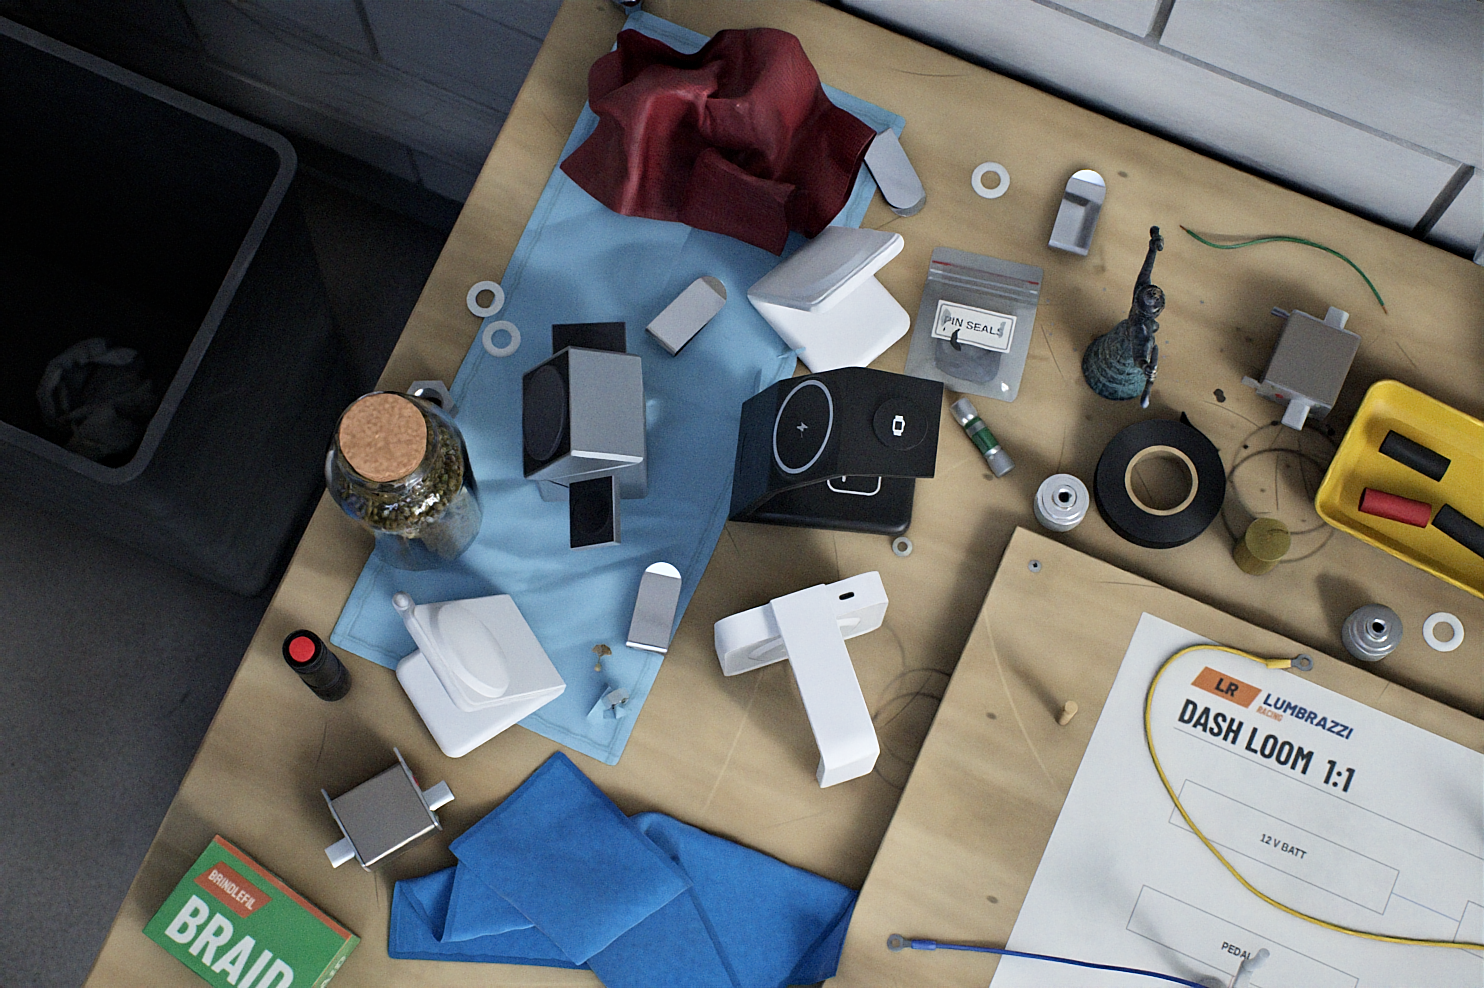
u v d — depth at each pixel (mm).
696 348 1682
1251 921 1579
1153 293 1533
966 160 1711
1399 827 1591
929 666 1634
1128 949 1576
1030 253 1696
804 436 1559
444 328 1688
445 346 1685
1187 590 1644
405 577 1650
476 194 1709
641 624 1633
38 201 2452
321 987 1581
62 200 2413
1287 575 1645
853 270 1567
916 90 1722
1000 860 1589
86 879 2506
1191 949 1575
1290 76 1584
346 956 1590
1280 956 1574
